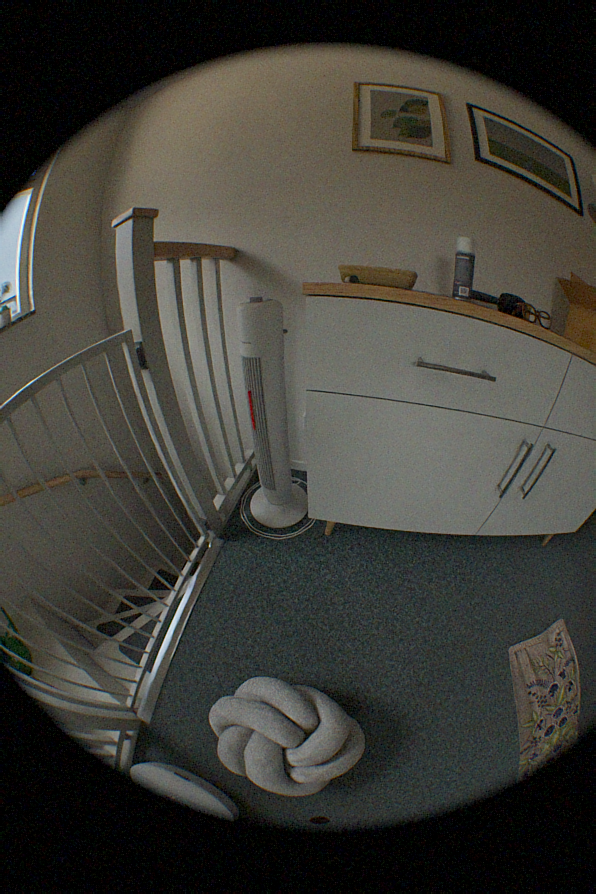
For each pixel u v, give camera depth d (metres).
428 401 0.485
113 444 0.396
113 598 0.939
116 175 0.350
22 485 0.464
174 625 0.549
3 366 0.305
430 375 0.452
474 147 0.275
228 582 0.723
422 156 0.365
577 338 0.451
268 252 0.670
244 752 0.182
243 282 0.743
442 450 0.548
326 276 0.701
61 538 0.672
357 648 0.565
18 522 0.405
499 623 0.564
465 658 0.489
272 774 0.131
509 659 0.435
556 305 0.548
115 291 0.778
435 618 0.629
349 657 0.541
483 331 0.377
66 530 0.717
